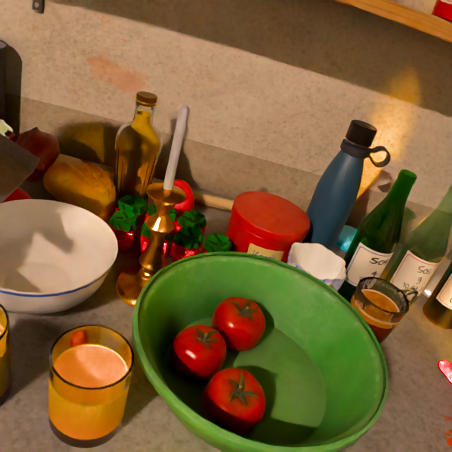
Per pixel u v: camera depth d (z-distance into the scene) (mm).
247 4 744
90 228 623
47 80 827
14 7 757
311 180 915
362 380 511
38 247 619
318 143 872
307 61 790
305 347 605
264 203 753
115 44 788
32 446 404
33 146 716
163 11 755
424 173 893
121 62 805
